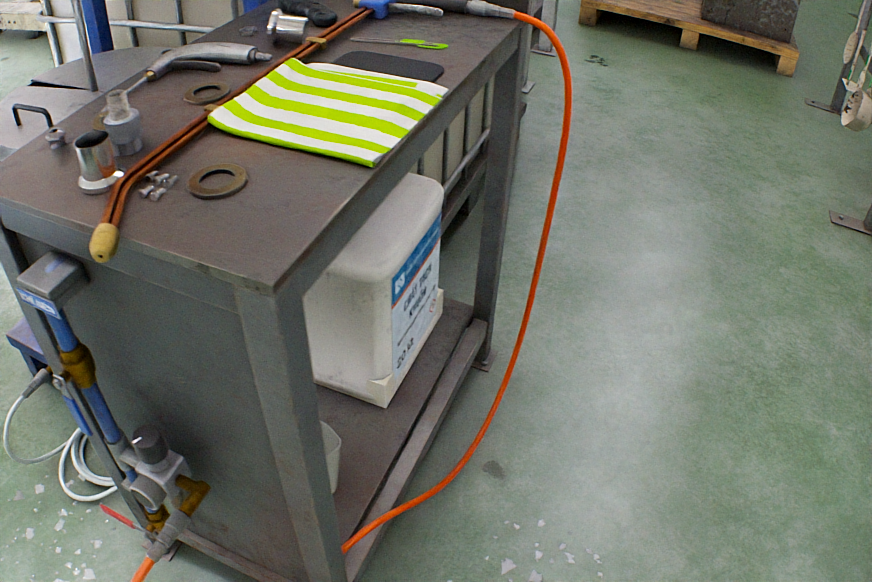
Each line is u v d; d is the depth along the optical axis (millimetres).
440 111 761
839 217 2043
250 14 984
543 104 2550
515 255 1827
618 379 1500
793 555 1150
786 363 1543
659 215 2002
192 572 1117
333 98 725
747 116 2611
